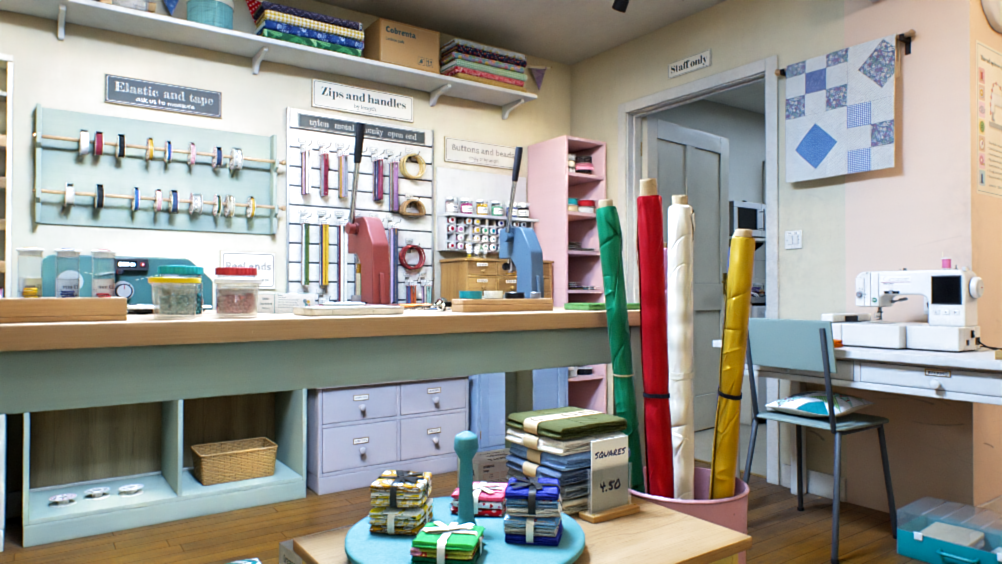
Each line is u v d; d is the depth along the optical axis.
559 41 4.184
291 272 3.498
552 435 1.362
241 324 1.210
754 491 3.204
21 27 2.866
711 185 4.717
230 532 2.655
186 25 2.991
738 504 1.484
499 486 1.296
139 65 3.121
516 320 1.561
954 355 2.224
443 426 3.522
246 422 3.370
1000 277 2.810
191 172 3.233
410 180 3.898
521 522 1.104
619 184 4.212
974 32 2.683
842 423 2.508
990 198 2.758
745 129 5.753
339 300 3.602
